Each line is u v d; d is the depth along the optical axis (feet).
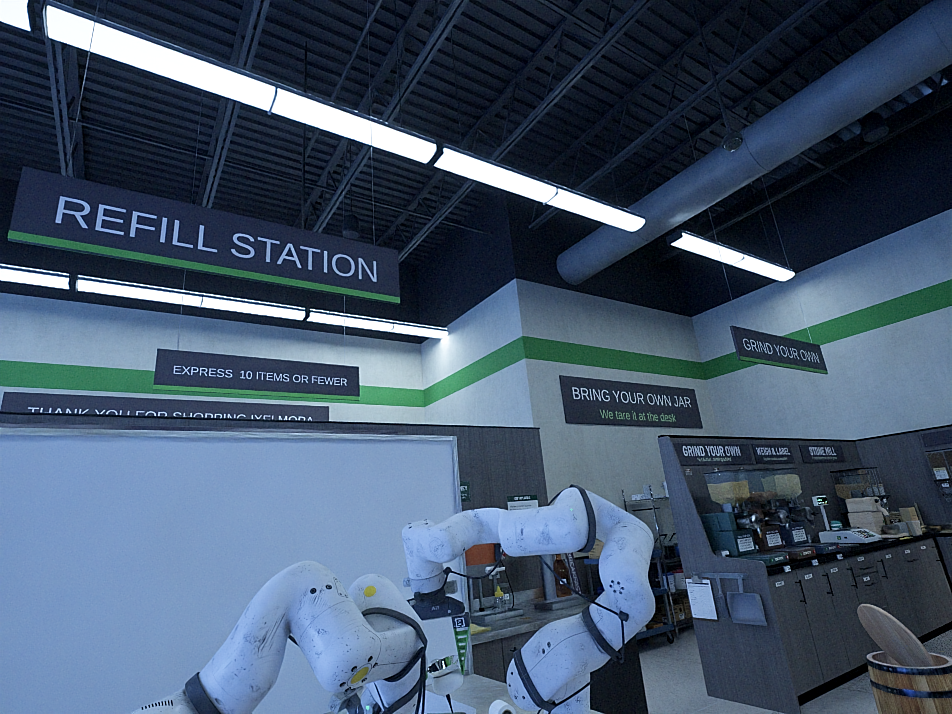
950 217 20.299
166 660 5.410
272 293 25.782
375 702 3.336
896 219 21.750
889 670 9.367
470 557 9.793
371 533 6.965
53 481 5.356
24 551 5.080
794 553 13.717
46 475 5.340
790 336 24.761
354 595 2.645
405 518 7.287
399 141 13.443
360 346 27.488
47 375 19.976
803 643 12.540
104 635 5.209
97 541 5.400
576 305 24.307
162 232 8.475
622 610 2.962
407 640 2.444
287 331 25.600
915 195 21.298
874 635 10.222
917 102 21.577
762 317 25.974
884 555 16.027
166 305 23.004
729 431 26.782
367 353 27.583
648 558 3.085
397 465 7.464
